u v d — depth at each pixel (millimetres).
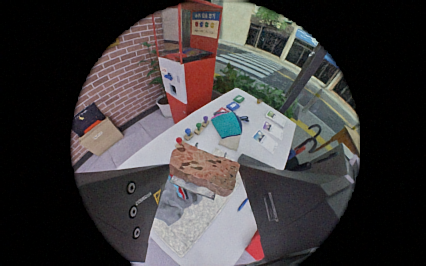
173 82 753
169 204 301
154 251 643
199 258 237
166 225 276
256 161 389
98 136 883
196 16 543
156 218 263
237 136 518
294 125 669
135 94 1124
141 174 55
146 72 1057
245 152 478
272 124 623
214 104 645
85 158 895
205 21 549
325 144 1304
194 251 248
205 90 945
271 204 54
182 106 913
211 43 671
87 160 925
